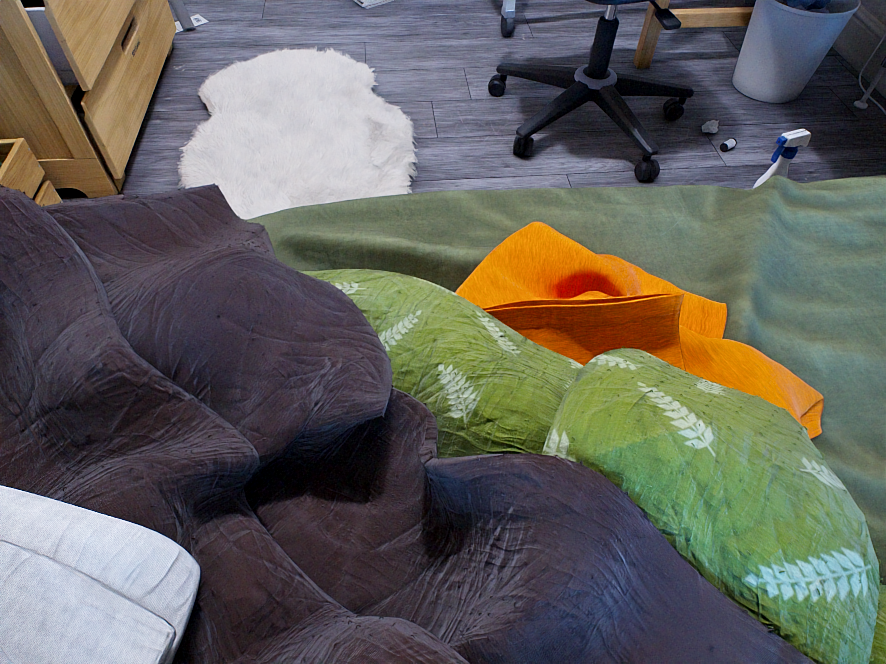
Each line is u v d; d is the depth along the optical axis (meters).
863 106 1.825
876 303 0.600
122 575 0.266
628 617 0.285
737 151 1.678
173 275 0.402
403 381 0.409
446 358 0.405
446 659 0.248
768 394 0.484
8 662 0.208
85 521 0.270
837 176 1.615
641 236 0.655
